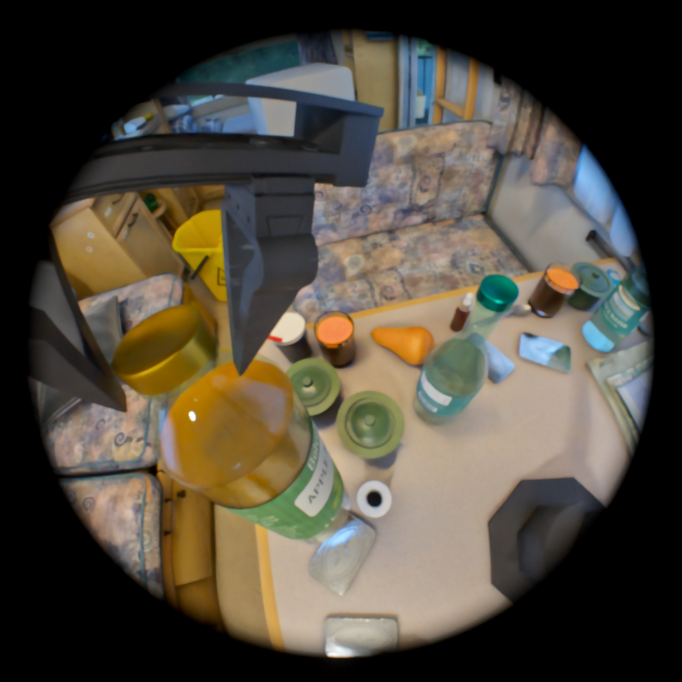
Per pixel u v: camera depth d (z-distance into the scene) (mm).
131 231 1231
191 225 1395
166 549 687
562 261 810
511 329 524
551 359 472
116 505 631
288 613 326
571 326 511
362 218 1042
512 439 418
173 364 100
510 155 892
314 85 1268
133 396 810
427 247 1040
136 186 59
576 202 664
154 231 1441
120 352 108
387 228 1100
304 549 371
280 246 83
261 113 1324
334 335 464
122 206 1176
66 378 78
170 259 1577
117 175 53
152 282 1084
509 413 440
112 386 103
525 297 560
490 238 1041
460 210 1091
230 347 1437
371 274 1000
